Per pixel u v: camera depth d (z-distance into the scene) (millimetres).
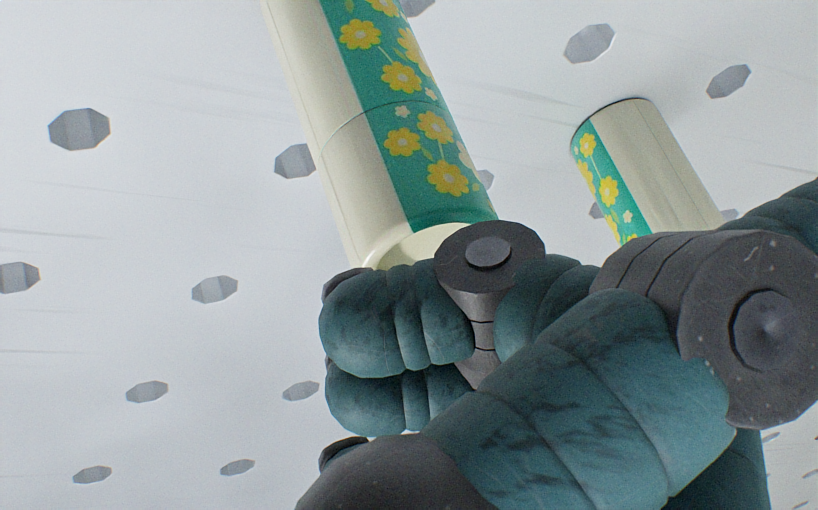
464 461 82
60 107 205
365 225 161
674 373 85
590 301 92
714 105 279
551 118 260
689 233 96
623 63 251
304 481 393
